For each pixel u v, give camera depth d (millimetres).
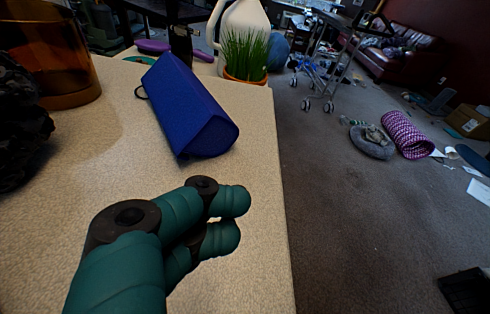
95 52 1947
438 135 2338
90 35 1931
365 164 1639
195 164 215
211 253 65
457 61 2975
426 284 1029
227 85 367
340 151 1701
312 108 2186
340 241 1086
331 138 1822
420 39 3244
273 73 2716
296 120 1928
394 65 3085
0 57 145
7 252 135
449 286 986
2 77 142
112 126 231
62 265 134
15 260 133
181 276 58
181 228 54
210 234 67
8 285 124
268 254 162
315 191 1310
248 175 219
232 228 71
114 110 252
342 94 2676
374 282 974
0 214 149
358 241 1109
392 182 1542
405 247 1150
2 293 121
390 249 1119
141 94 290
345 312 862
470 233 1339
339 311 859
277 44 2545
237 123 286
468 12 2977
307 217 1152
